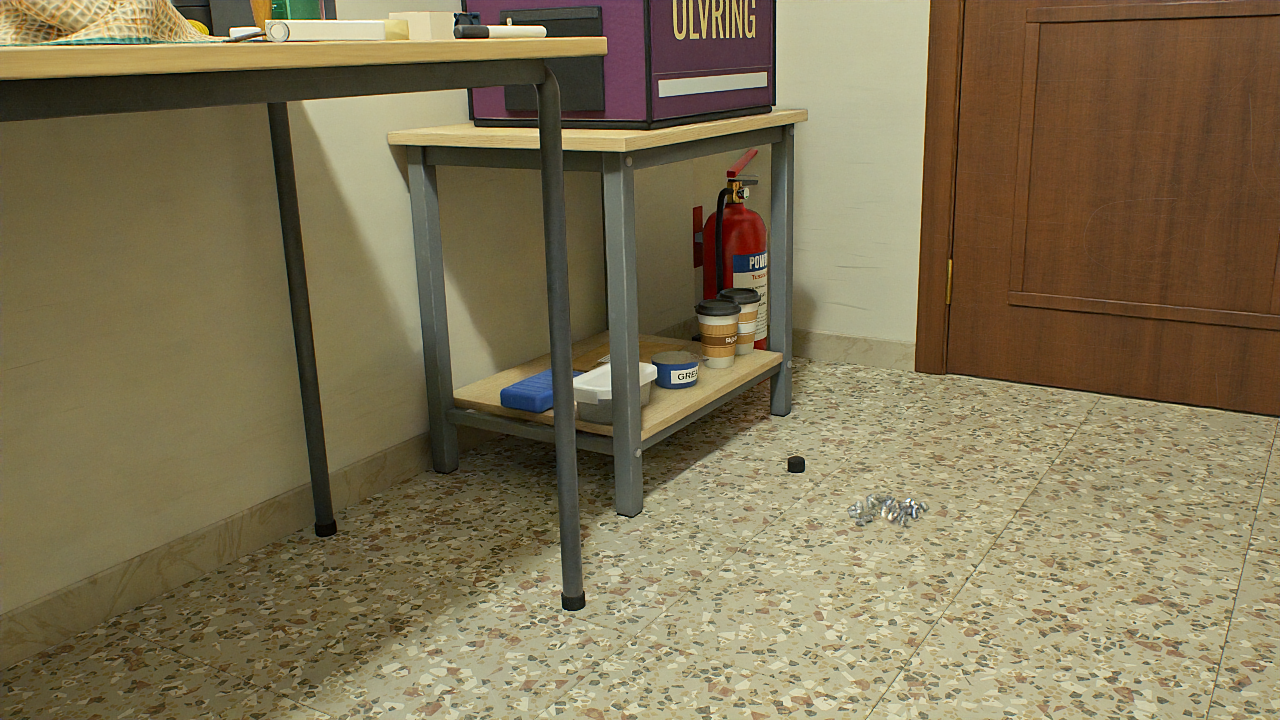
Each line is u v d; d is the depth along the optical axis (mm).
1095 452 2056
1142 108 2198
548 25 1768
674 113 1784
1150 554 1650
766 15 2012
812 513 1826
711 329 2130
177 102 925
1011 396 2387
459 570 1662
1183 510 1798
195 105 939
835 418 2280
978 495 1879
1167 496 1853
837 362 2675
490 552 1721
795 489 1925
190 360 1612
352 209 1838
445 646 1450
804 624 1480
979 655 1394
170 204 1553
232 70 920
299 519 1815
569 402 1455
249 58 930
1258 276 2162
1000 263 2423
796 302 2709
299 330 1697
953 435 2164
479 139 1772
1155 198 2225
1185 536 1705
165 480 1601
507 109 1854
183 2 1450
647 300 2665
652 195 2625
